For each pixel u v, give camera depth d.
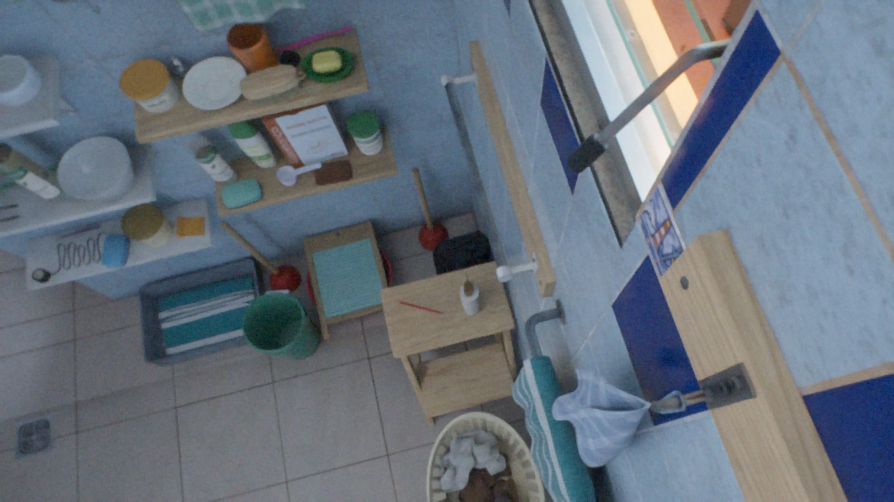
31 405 1.974
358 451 1.881
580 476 0.768
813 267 0.245
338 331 2.020
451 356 1.748
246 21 1.015
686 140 0.330
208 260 1.985
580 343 0.783
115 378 1.994
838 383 0.249
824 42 0.206
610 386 0.454
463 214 2.154
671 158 0.357
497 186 1.245
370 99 1.405
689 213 0.350
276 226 1.880
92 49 1.075
